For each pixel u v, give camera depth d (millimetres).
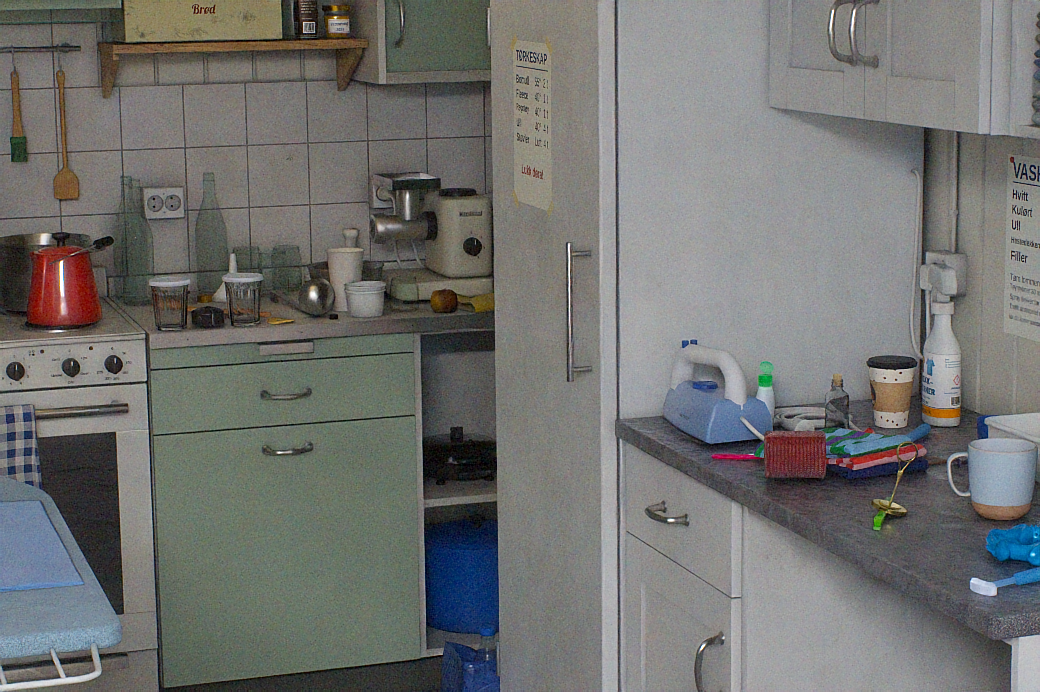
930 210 3924
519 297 4169
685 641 3625
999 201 3700
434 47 5164
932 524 3057
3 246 4988
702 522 3502
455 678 4578
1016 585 2754
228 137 5333
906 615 3496
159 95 5264
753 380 3870
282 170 5388
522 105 4076
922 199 3919
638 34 3700
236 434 4867
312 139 5399
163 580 4868
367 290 4911
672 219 3773
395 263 5508
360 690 5141
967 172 3793
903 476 3344
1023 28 3085
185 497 4854
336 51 5383
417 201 5184
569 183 3864
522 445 4212
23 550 3046
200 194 5333
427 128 5487
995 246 3722
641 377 3801
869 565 2920
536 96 3998
